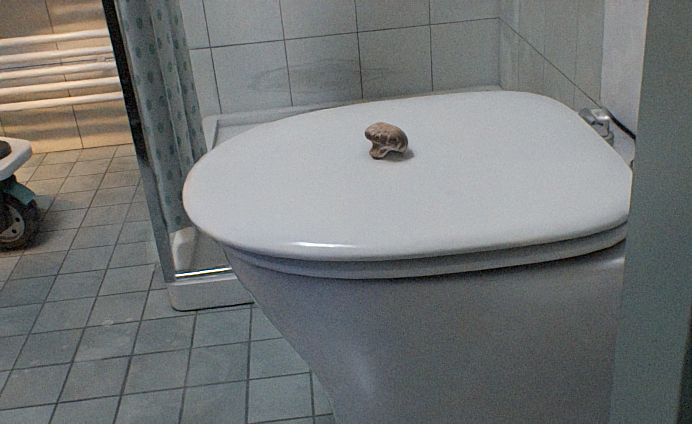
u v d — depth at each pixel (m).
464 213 0.689
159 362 1.272
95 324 1.386
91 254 1.619
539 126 0.847
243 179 0.789
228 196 0.760
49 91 1.989
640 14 0.836
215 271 1.376
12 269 1.589
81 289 1.497
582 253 0.682
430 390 0.789
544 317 0.715
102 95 2.007
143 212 1.776
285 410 1.145
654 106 0.273
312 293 0.711
